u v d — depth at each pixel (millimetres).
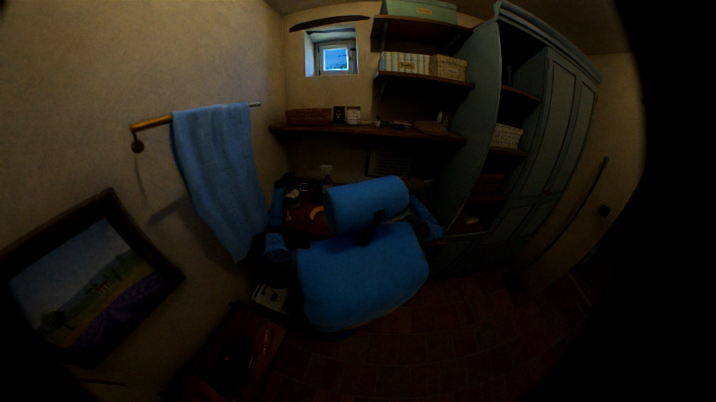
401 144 885
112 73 115
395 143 900
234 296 496
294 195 930
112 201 113
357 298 163
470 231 436
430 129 582
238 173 384
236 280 553
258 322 376
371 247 278
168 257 251
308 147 1160
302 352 305
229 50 513
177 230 321
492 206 384
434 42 540
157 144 286
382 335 352
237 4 452
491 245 340
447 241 494
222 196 329
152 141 269
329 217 276
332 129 749
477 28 238
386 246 270
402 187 267
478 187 416
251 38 625
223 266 494
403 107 804
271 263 268
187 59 337
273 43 831
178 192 355
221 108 319
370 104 883
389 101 828
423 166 861
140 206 211
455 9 281
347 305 154
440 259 548
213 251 461
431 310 387
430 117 745
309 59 1017
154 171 274
